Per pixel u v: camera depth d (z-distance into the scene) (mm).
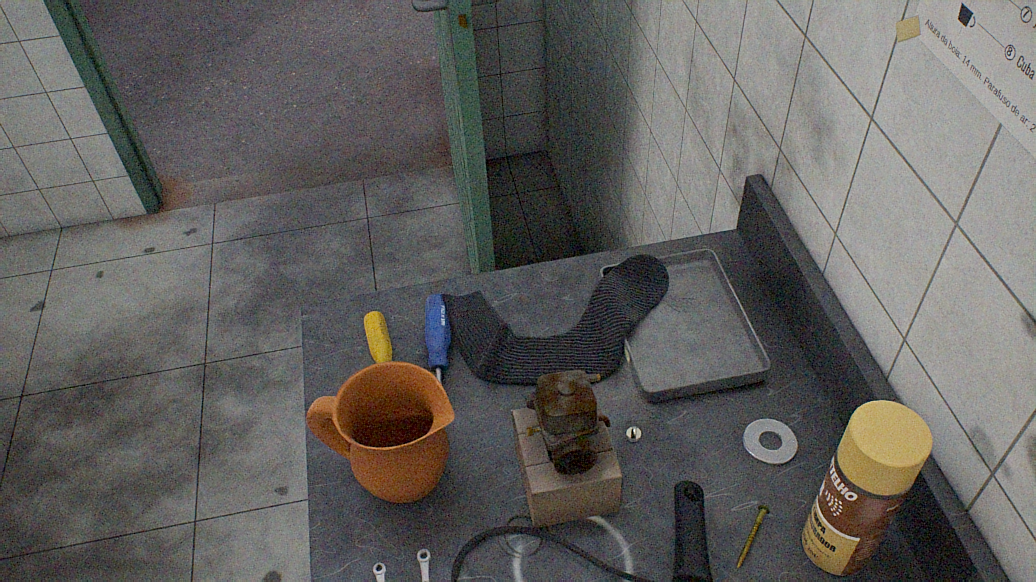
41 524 1911
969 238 700
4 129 2311
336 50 3169
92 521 1910
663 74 1416
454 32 1327
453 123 1916
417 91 2970
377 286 2355
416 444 810
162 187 2682
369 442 908
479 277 1113
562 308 1071
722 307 1055
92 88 2271
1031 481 676
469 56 1361
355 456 842
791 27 942
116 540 1877
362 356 1034
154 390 2149
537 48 2449
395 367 854
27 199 2481
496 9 2337
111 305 2352
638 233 1761
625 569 840
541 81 2532
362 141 2794
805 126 950
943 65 694
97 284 2408
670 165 1465
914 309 798
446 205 2566
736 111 1137
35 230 2564
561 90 2309
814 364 982
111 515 1918
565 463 834
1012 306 663
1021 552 704
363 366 1023
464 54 1357
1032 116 606
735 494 888
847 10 823
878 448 689
